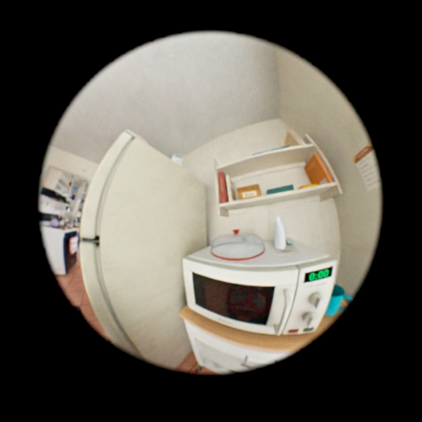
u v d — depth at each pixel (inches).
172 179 17.78
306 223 13.71
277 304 3.28
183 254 16.47
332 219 8.96
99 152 23.98
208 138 38.75
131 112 15.58
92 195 4.52
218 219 27.90
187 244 18.32
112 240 6.06
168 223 15.12
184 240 17.81
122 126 19.27
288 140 16.28
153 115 21.09
